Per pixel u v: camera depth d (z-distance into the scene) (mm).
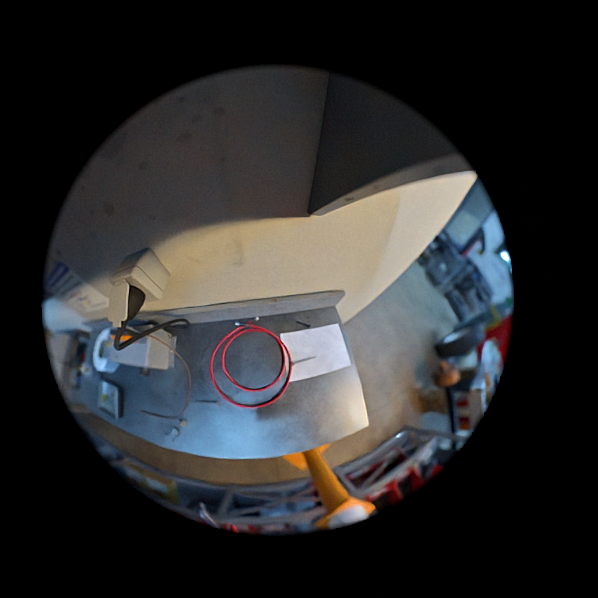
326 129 52
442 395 500
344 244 201
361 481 345
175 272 190
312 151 79
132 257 121
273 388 260
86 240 62
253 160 84
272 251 199
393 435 603
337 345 318
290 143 72
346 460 552
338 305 446
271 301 303
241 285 261
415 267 2069
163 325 187
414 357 1045
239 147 70
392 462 355
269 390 257
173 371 255
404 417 685
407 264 274
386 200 123
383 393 881
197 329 326
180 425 182
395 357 1074
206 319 322
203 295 266
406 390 850
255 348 310
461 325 1027
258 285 271
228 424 206
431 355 1022
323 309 376
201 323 336
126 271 105
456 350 634
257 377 273
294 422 217
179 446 149
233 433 195
